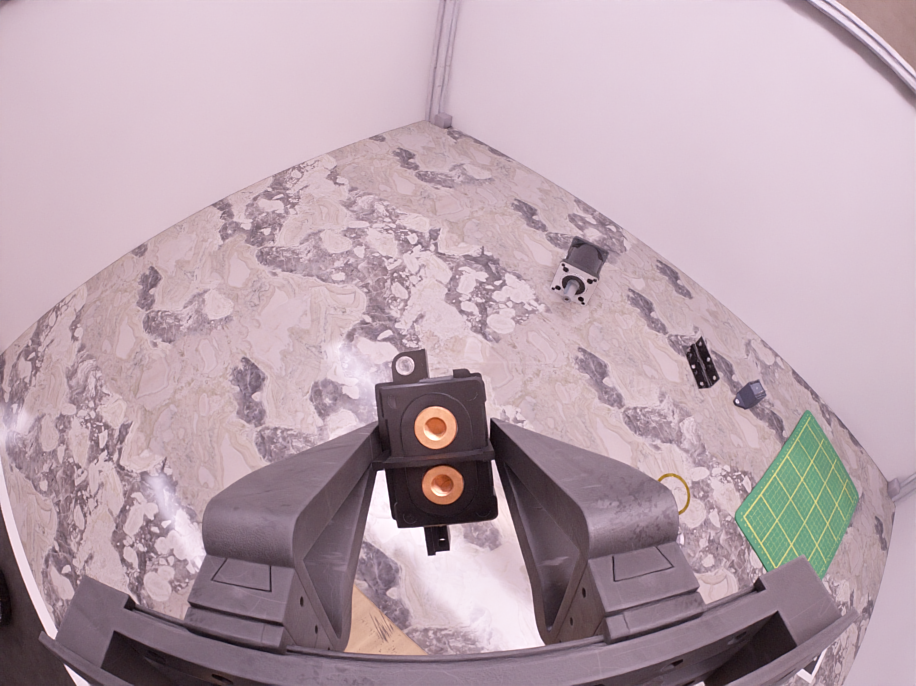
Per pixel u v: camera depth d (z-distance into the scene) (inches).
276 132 24.88
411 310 21.19
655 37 18.44
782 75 14.10
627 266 25.83
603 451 17.79
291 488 3.08
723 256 23.55
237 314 19.59
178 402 16.21
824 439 19.27
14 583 23.98
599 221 28.44
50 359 15.65
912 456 14.94
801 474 17.61
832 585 13.10
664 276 25.90
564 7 21.01
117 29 11.21
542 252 25.30
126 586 10.65
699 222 23.70
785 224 19.00
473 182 29.06
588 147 26.75
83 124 13.39
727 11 14.04
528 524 4.18
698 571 14.42
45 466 12.26
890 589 10.58
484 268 23.72
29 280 15.09
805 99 13.83
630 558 2.55
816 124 14.13
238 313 19.64
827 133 13.84
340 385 18.13
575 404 19.12
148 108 16.40
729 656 2.24
